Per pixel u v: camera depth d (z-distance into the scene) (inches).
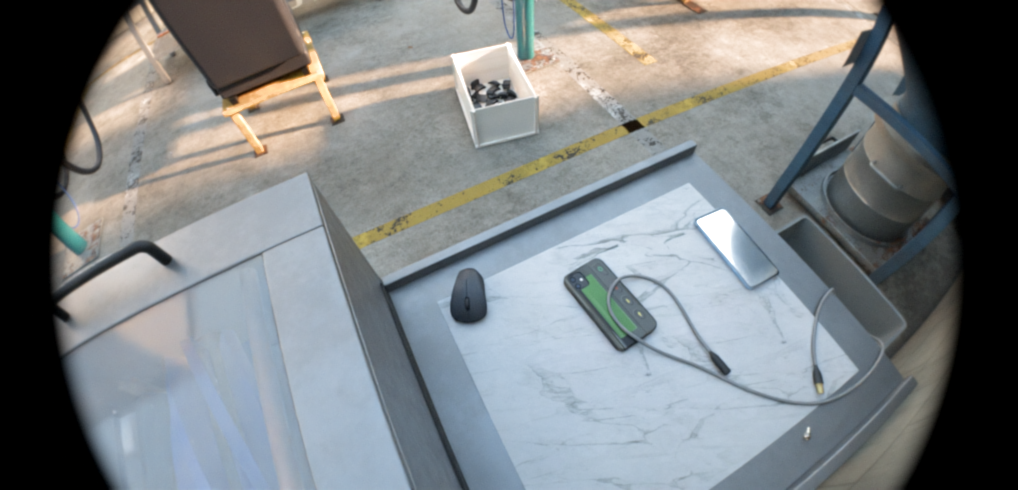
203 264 15.38
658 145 79.03
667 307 25.10
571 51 97.66
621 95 87.71
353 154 82.87
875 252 60.39
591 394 22.65
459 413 22.61
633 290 25.85
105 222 78.88
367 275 21.64
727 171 74.68
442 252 27.31
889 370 21.86
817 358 22.67
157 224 76.95
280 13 62.90
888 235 59.32
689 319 24.36
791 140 78.37
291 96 95.78
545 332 24.72
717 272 26.15
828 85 87.83
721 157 76.63
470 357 24.18
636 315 24.46
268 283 14.73
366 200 76.00
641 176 30.94
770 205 68.78
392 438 11.70
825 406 21.27
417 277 27.25
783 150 76.97
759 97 85.79
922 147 40.67
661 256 27.03
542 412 22.30
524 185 75.59
